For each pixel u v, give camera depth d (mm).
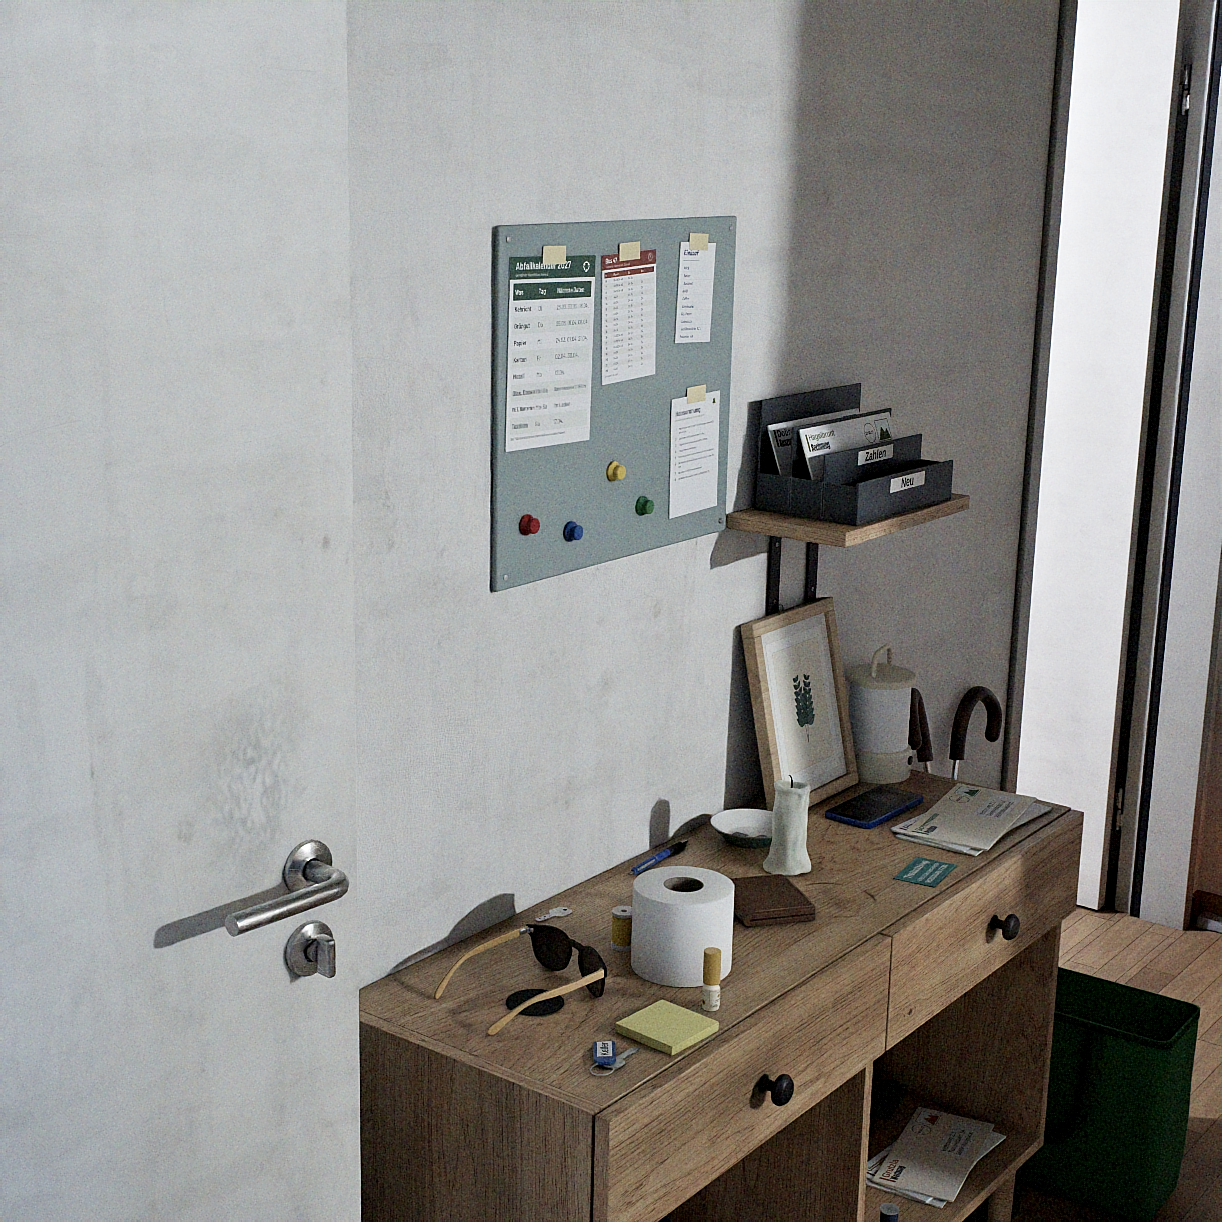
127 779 1566
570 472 2192
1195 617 4098
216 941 1665
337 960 1775
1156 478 4108
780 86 2426
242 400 1581
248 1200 1748
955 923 2359
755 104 2388
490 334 2054
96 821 1551
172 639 1573
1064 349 4131
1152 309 4003
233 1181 1731
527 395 2105
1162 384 4161
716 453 2427
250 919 1601
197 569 1579
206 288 1535
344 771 1739
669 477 2354
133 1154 1641
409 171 1914
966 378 2981
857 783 2737
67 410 1463
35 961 1533
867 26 2572
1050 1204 3150
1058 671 4278
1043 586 4262
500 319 2049
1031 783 4370
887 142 2665
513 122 2028
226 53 1509
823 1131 2324
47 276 1430
